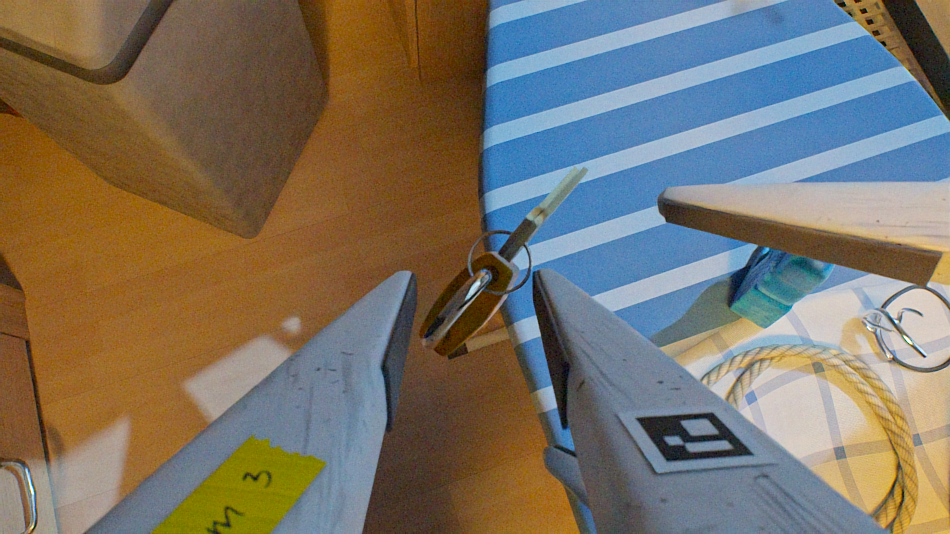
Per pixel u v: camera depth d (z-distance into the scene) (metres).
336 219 1.354
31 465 1.137
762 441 0.089
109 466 1.206
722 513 0.074
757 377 0.413
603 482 0.087
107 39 0.714
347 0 1.496
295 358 0.119
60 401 1.233
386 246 1.343
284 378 0.111
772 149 0.458
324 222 1.351
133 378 1.250
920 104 0.473
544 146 0.451
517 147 0.449
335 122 1.413
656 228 0.438
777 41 0.482
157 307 1.288
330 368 0.114
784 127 0.463
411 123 1.420
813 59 0.479
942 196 0.142
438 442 1.243
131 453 1.214
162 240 1.325
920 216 0.142
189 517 0.074
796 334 0.421
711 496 0.077
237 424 0.096
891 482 0.400
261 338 1.281
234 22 0.942
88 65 0.722
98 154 1.111
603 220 0.438
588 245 0.433
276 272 1.318
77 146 1.116
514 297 0.421
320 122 1.411
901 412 0.404
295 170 1.379
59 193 1.342
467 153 1.407
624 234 0.436
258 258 1.324
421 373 1.277
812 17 0.489
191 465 0.085
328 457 0.087
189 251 1.322
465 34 1.321
